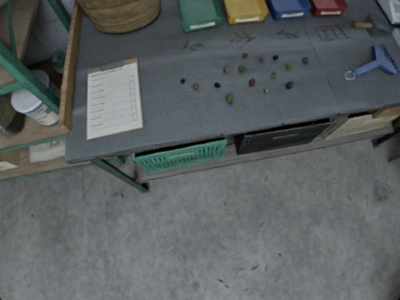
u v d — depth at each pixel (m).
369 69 0.741
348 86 0.743
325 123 1.086
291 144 1.310
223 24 0.848
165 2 0.902
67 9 0.966
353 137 1.362
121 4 0.713
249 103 0.731
